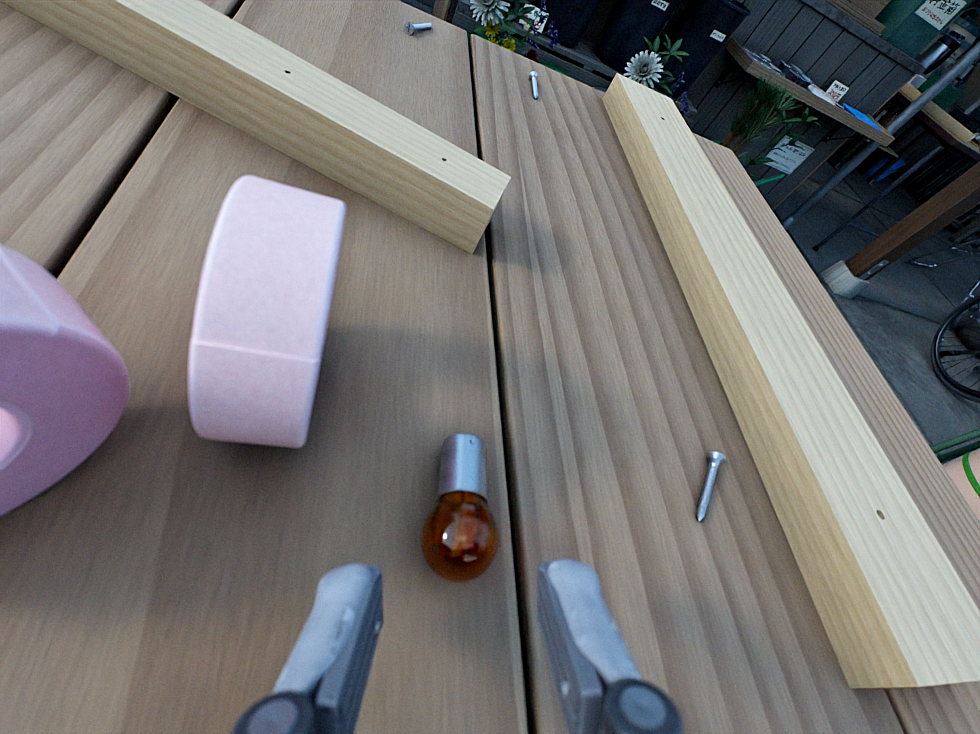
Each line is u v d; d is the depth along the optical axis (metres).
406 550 0.139
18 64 0.187
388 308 0.190
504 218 0.259
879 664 0.165
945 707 0.184
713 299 0.266
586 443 0.190
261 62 0.204
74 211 0.160
